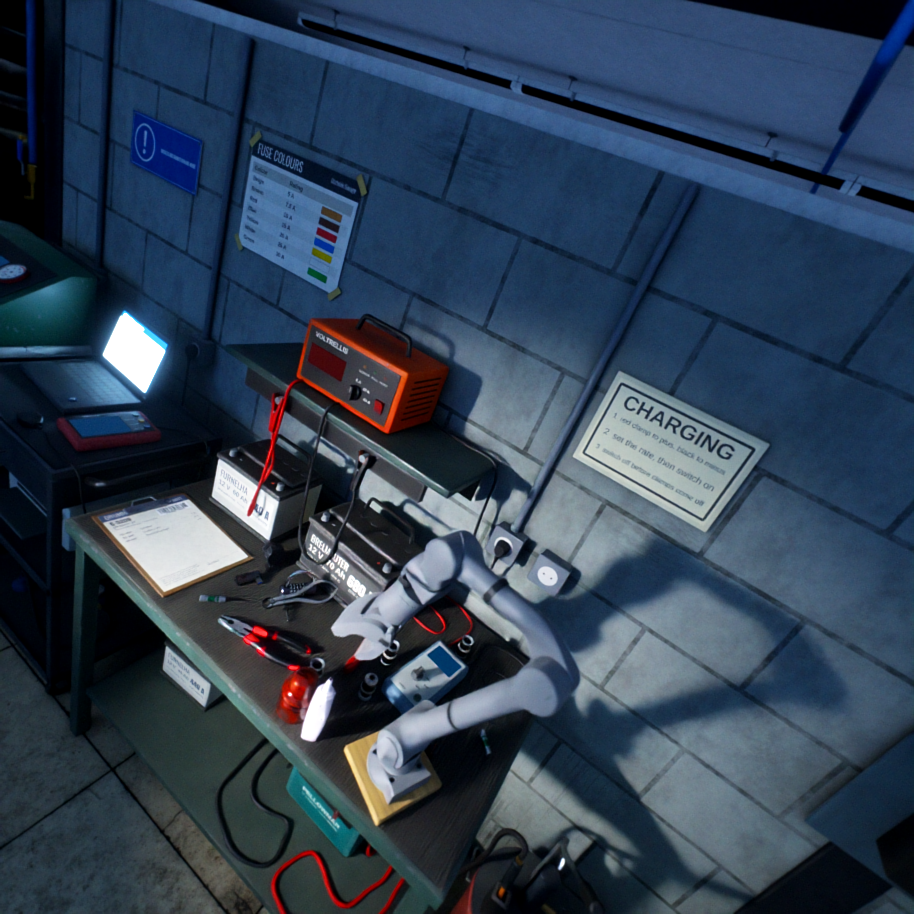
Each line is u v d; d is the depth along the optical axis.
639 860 1.292
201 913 1.272
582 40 1.800
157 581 1.085
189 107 1.479
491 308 1.153
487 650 1.273
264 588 1.182
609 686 1.222
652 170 0.934
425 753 0.959
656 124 2.062
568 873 1.421
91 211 1.837
